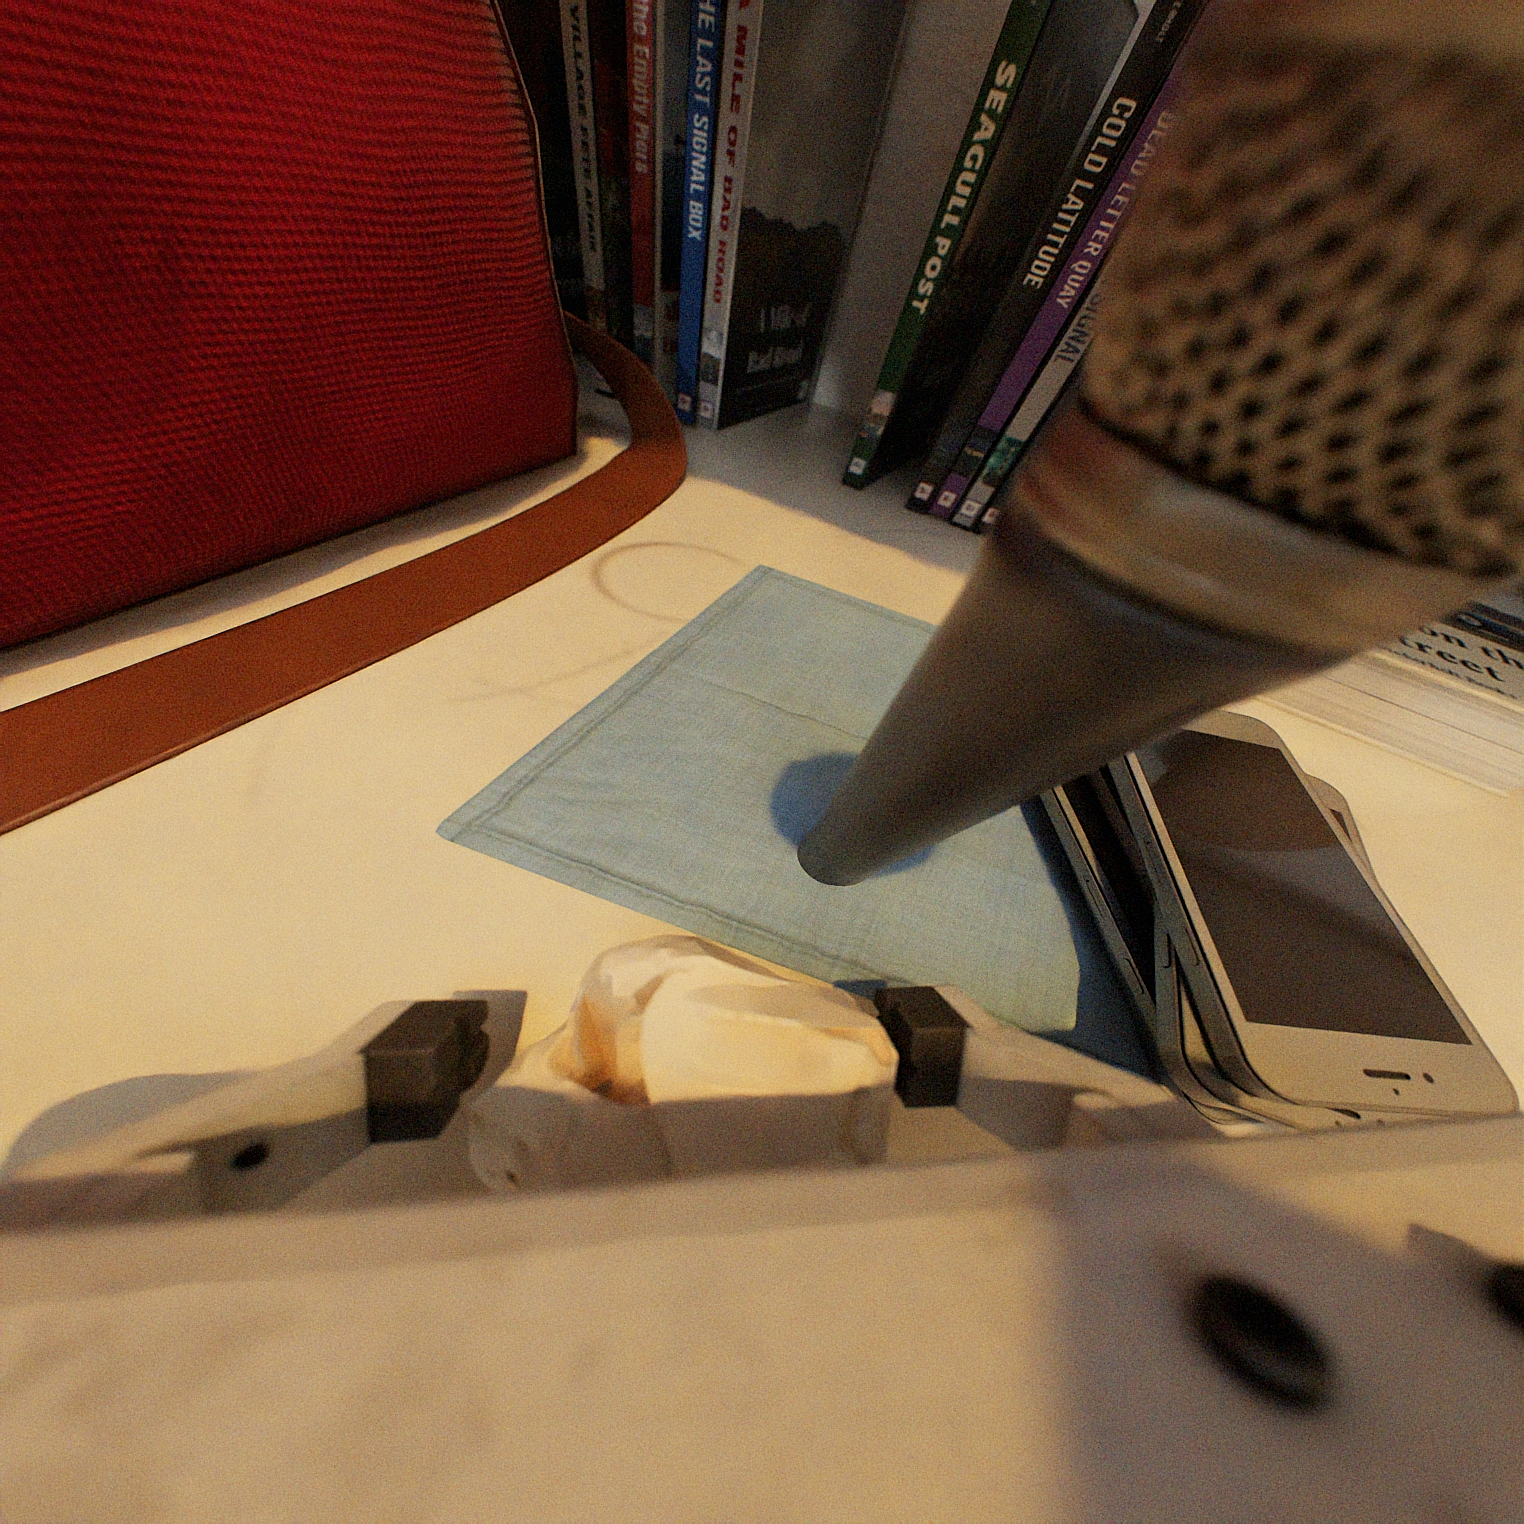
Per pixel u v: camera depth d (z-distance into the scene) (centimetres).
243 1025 9.8
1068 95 20.3
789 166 23.0
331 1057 6.5
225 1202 5.5
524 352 18.3
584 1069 7.6
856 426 37.2
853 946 13.0
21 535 11.3
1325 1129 5.0
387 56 11.6
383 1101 6.8
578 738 15.3
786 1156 6.5
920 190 28.2
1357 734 24.0
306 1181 6.2
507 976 11.1
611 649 18.0
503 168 14.9
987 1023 8.0
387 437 16.0
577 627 18.4
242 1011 9.9
